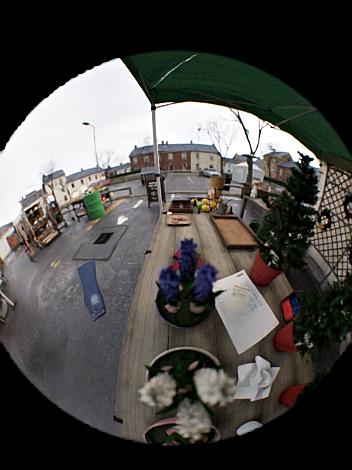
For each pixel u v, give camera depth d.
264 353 0.177
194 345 0.254
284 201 0.220
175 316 0.272
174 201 1.207
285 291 0.334
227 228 0.751
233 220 0.854
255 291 0.372
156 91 0.372
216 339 0.262
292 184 0.176
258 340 0.221
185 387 0.085
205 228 0.766
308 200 0.143
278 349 0.156
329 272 0.603
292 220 0.207
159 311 0.283
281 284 0.368
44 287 1.022
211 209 1.022
